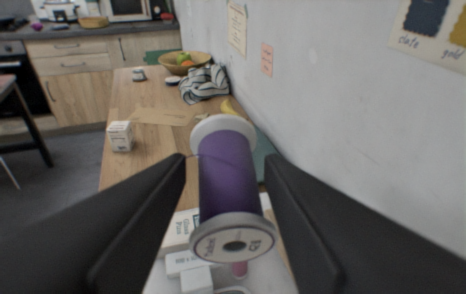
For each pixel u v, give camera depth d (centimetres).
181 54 136.3
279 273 40.7
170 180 7.4
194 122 93.9
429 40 30.8
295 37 58.3
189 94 108.9
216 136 10.2
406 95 35.0
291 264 5.6
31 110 232.0
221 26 111.1
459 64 28.3
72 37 214.8
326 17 47.3
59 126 248.0
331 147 53.0
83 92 238.7
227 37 105.1
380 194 42.5
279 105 72.1
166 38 235.5
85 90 238.3
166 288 38.9
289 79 64.3
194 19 164.1
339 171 51.8
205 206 8.5
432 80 31.4
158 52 206.7
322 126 54.6
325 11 47.3
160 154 78.7
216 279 40.0
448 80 29.7
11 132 238.7
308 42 54.0
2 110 225.7
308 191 6.0
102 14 260.3
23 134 248.7
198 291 35.0
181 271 36.6
